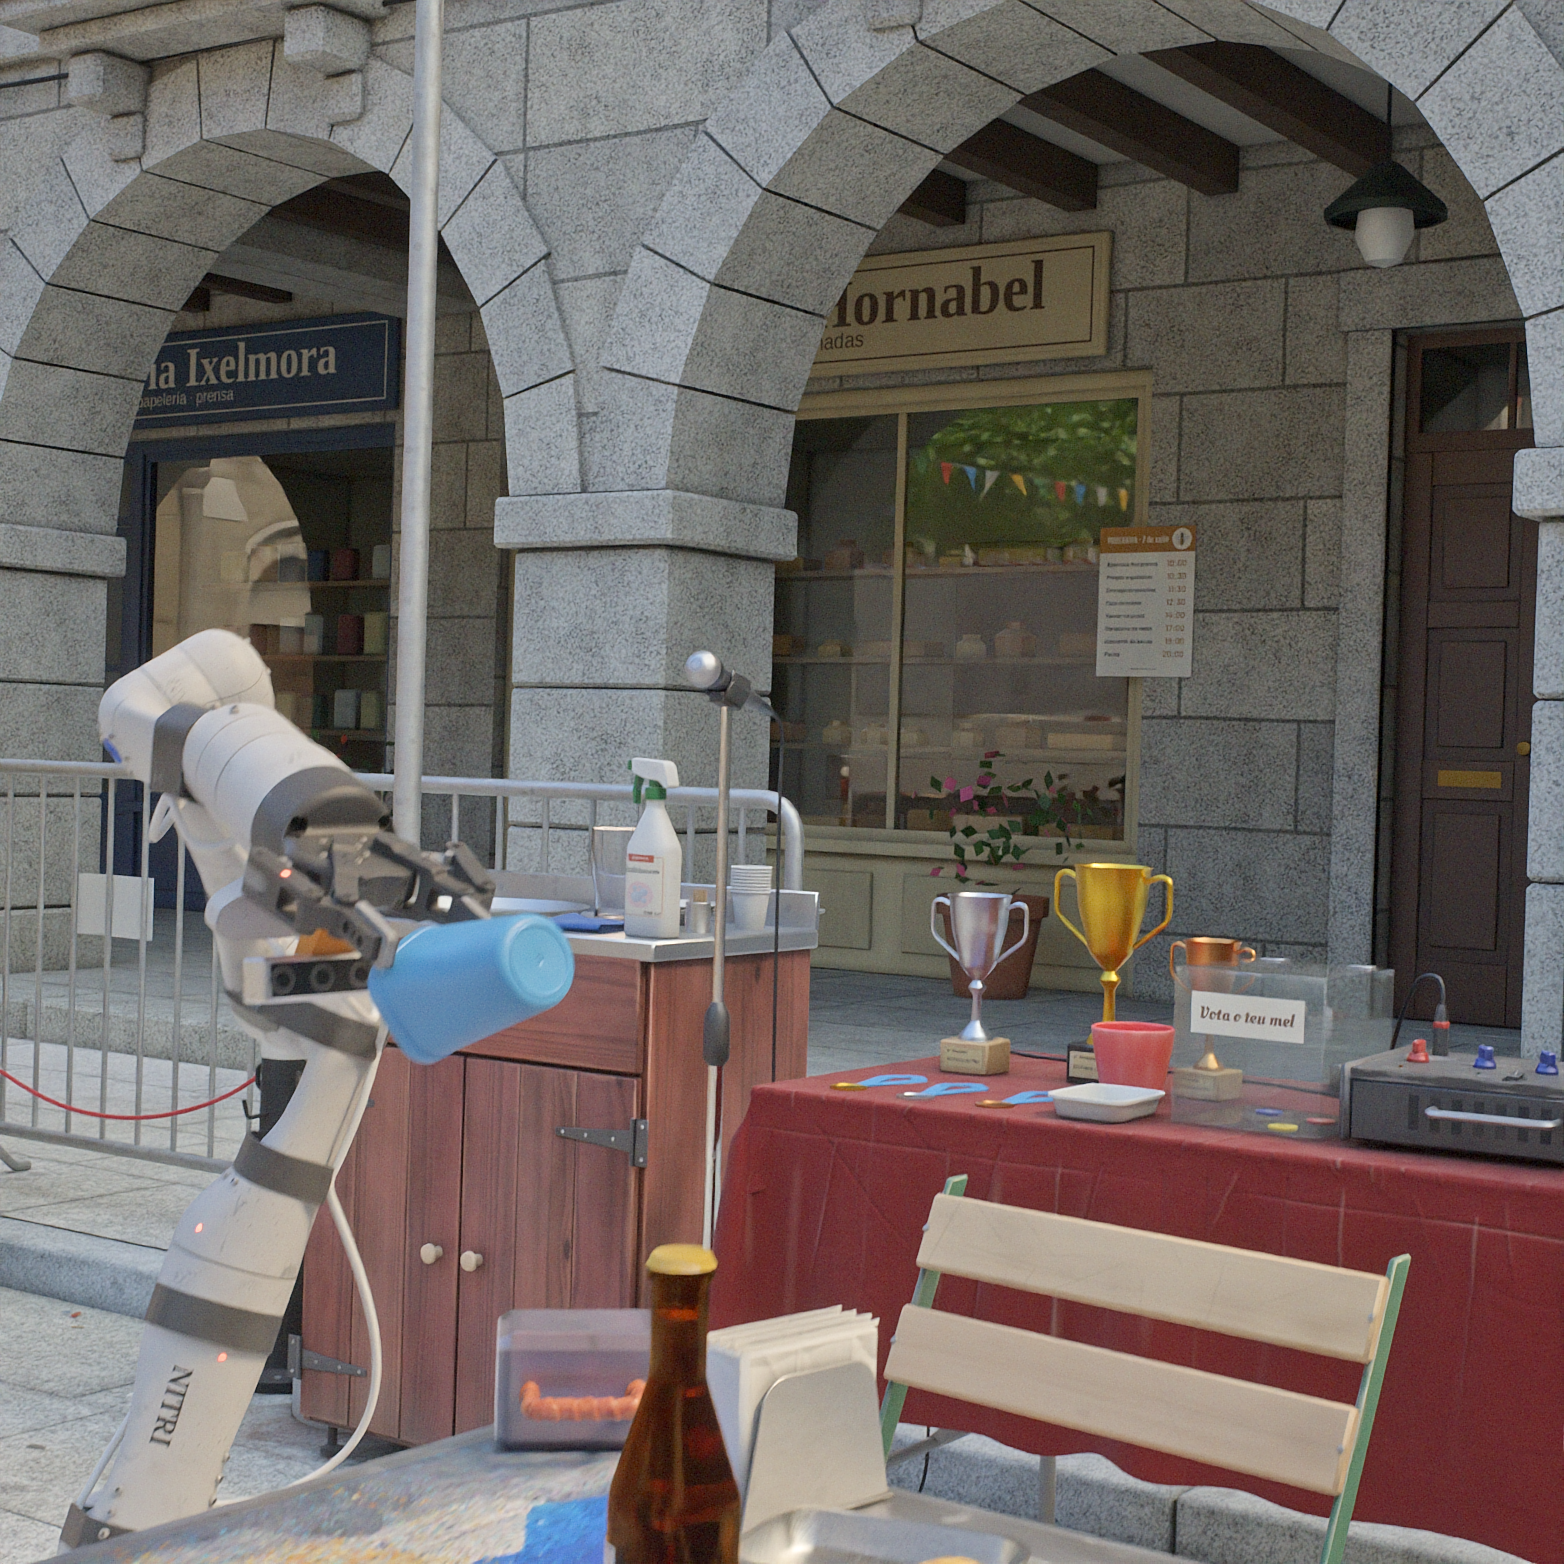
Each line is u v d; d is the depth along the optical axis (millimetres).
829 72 7077
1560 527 5873
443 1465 1512
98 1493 1733
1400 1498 2689
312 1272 3957
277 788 1357
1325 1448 1666
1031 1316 2944
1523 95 5913
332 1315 3930
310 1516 1405
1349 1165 2730
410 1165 3835
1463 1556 3361
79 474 9629
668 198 7413
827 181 7363
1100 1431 1783
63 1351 4626
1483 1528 2622
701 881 7640
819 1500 1431
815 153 7213
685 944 3626
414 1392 3826
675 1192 3650
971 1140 3007
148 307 9503
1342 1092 2828
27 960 9488
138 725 1450
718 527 7569
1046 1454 2933
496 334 7808
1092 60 7254
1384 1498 2700
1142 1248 1822
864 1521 1362
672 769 3638
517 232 7760
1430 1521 2664
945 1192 1971
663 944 3581
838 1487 1442
